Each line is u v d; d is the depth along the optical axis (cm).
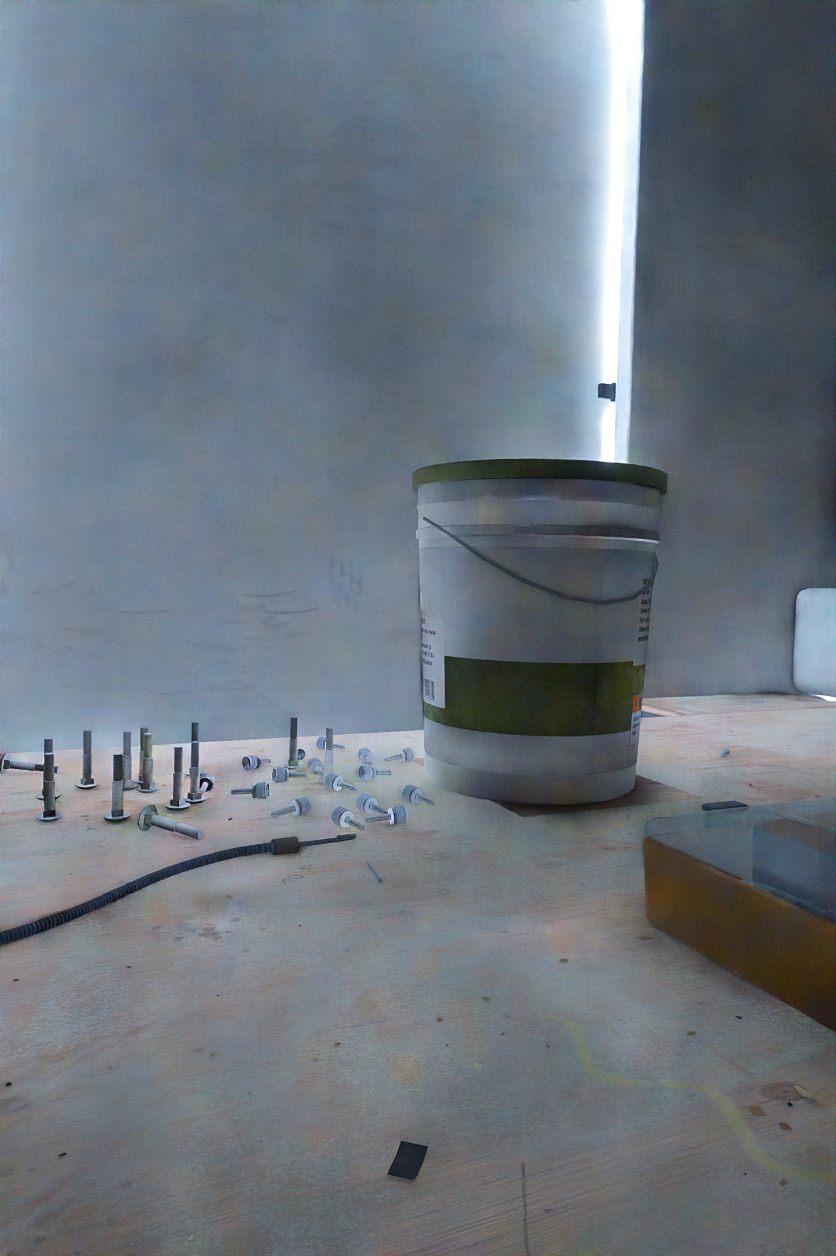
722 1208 33.4
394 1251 30.9
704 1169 35.6
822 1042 45.7
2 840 76.2
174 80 142.2
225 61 145.3
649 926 60.6
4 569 136.0
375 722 163.1
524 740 92.0
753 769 113.0
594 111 175.2
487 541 91.5
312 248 153.1
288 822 83.9
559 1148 36.6
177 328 144.5
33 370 136.0
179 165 143.2
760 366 188.3
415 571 164.8
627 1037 45.7
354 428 158.2
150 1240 31.1
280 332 151.6
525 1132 37.7
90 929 57.9
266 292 150.2
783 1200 33.9
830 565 200.3
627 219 175.0
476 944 56.9
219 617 150.1
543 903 64.4
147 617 145.2
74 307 137.9
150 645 145.6
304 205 152.1
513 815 88.2
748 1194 34.2
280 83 149.2
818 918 47.1
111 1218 32.1
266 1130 37.4
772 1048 45.0
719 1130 38.1
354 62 154.3
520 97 168.2
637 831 83.6
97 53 137.2
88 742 94.4
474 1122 38.3
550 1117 38.8
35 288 135.5
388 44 156.7
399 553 163.2
